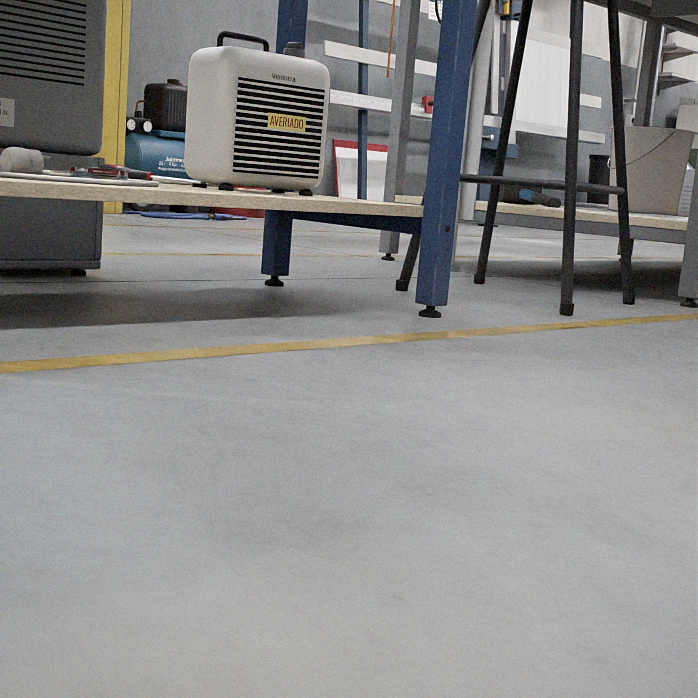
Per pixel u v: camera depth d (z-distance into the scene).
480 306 1.926
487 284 2.384
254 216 4.770
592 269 3.169
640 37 7.388
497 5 5.912
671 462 0.879
